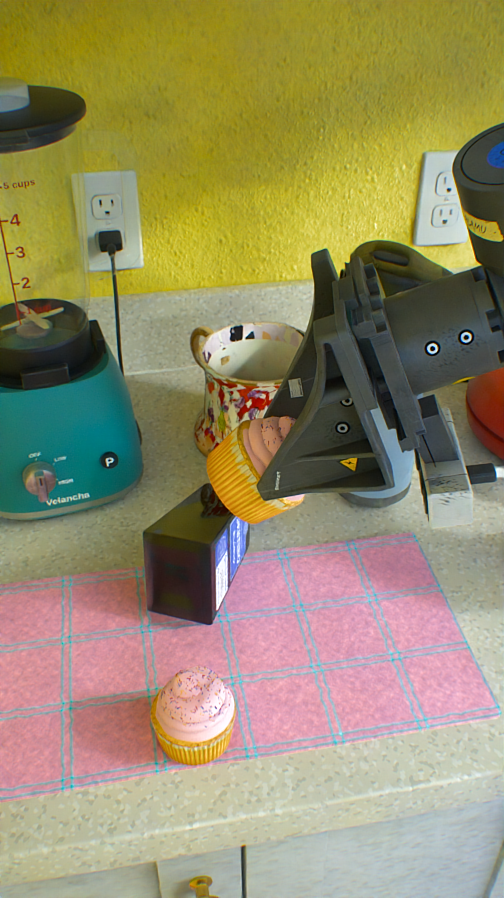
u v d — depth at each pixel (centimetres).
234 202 96.2
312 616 72.5
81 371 77.5
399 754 62.1
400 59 90.0
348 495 83.5
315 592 74.8
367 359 45.7
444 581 76.2
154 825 57.7
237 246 99.4
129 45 84.3
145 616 72.6
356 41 88.1
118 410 79.5
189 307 100.9
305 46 87.5
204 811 58.5
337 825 61.1
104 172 91.1
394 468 80.6
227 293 100.8
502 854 78.8
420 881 80.0
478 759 61.7
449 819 73.7
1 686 66.7
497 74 92.8
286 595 74.5
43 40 82.6
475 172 39.0
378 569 77.0
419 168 97.7
